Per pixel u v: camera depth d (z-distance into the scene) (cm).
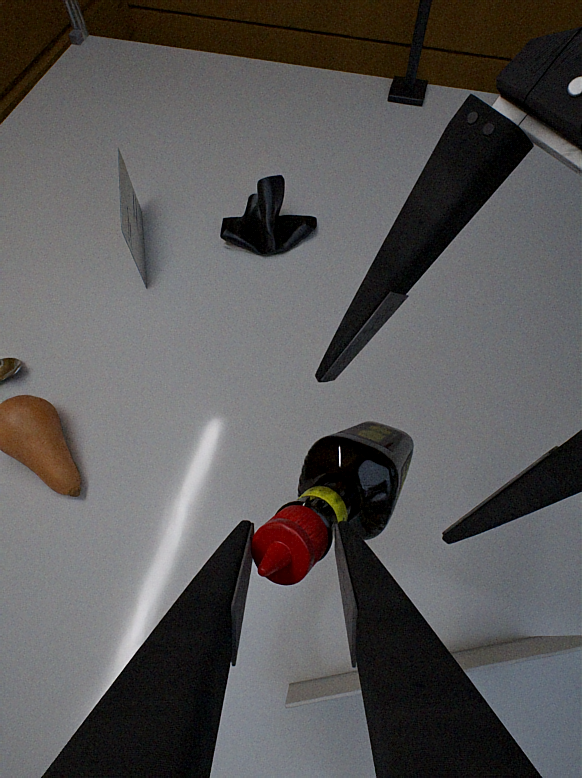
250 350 59.4
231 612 12.3
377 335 60.3
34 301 63.4
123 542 48.8
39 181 74.4
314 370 58.0
